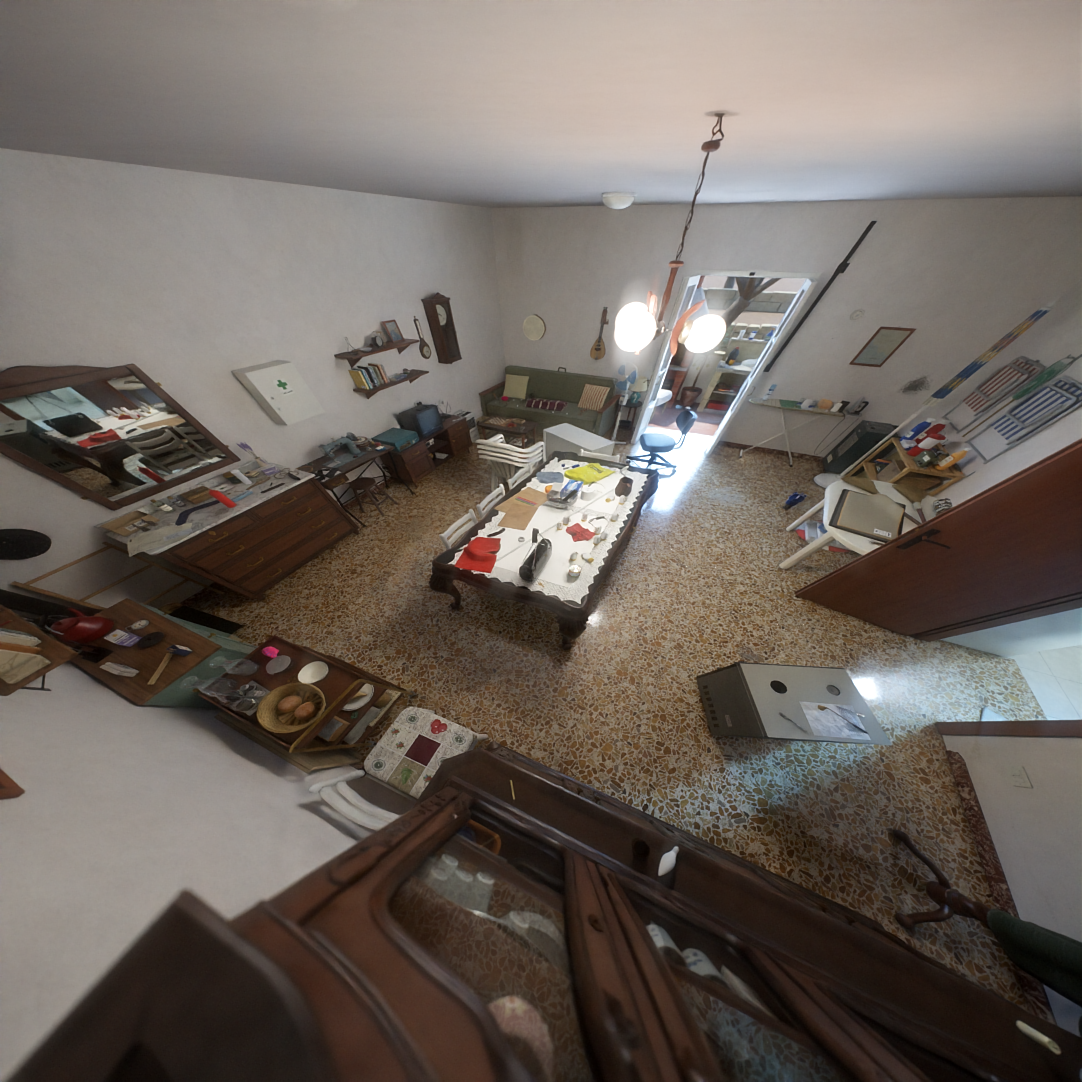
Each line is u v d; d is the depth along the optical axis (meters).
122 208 1.566
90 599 2.067
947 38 0.542
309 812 1.132
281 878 0.795
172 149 1.274
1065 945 0.914
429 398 3.849
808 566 2.939
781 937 0.800
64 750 0.907
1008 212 2.365
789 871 1.510
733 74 0.665
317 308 2.452
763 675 1.631
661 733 1.930
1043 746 1.531
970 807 1.661
